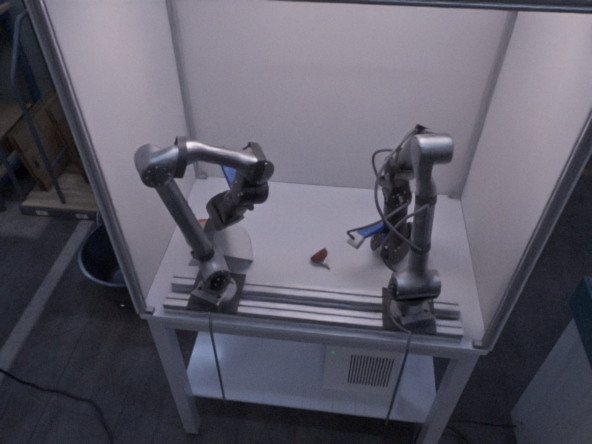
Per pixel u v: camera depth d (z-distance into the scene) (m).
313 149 1.622
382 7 1.289
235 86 1.500
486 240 1.340
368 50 1.372
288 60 1.421
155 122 1.331
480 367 2.068
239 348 1.869
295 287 1.342
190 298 1.309
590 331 1.270
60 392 1.977
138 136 1.228
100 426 1.893
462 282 1.405
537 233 0.961
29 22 2.679
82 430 1.882
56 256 2.530
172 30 1.382
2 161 2.802
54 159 2.612
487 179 1.378
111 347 2.143
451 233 1.547
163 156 0.962
